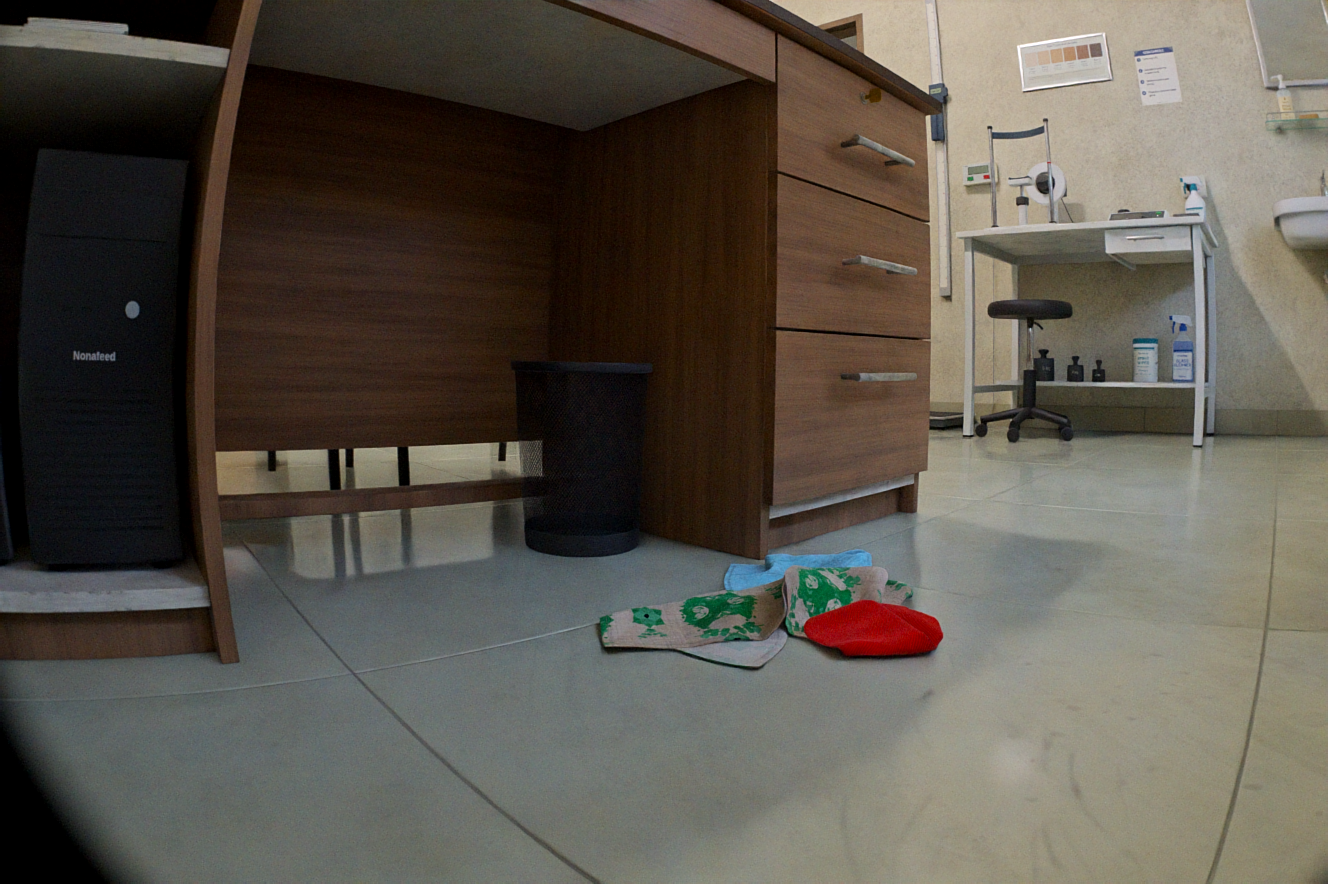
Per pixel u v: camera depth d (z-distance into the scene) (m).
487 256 1.223
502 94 1.029
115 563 0.470
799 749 0.456
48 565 0.404
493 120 1.223
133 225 0.467
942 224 3.365
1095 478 1.608
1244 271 2.432
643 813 0.370
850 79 1.121
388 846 0.296
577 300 1.262
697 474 1.062
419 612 0.690
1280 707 0.396
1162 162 2.668
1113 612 0.689
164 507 0.487
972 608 0.751
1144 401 2.726
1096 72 2.846
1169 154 2.644
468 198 1.193
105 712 0.327
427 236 1.137
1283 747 0.339
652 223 1.140
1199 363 2.107
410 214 1.113
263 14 0.666
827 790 0.399
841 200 1.093
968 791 0.382
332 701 0.457
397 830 0.314
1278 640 0.522
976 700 0.518
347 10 0.700
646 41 0.860
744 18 0.935
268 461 1.418
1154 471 1.659
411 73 0.915
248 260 0.910
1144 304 2.736
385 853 0.289
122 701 0.352
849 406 1.104
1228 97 2.439
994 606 0.752
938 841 0.331
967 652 0.624
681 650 0.641
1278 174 2.309
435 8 0.728
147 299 0.481
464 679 0.542
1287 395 2.292
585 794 0.387
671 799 0.388
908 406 1.238
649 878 0.304
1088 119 2.891
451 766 0.401
